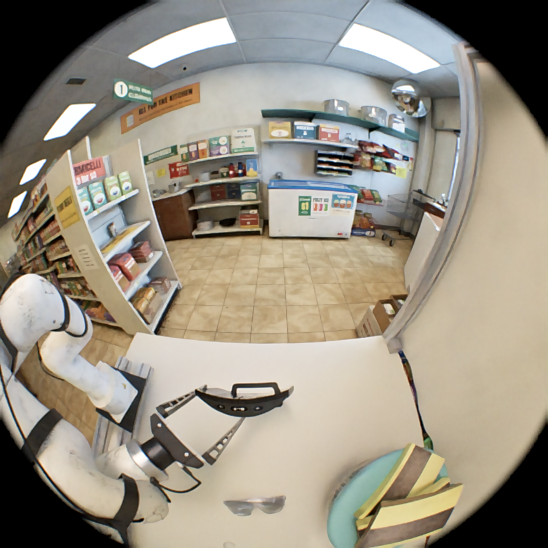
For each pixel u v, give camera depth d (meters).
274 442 0.299
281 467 0.246
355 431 0.300
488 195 0.134
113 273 0.934
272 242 2.596
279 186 2.118
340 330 1.392
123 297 0.944
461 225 0.211
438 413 0.223
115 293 0.921
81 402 0.619
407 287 1.690
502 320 0.119
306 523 0.109
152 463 0.098
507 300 0.111
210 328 1.431
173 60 0.685
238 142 1.926
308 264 2.140
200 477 0.205
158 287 1.528
